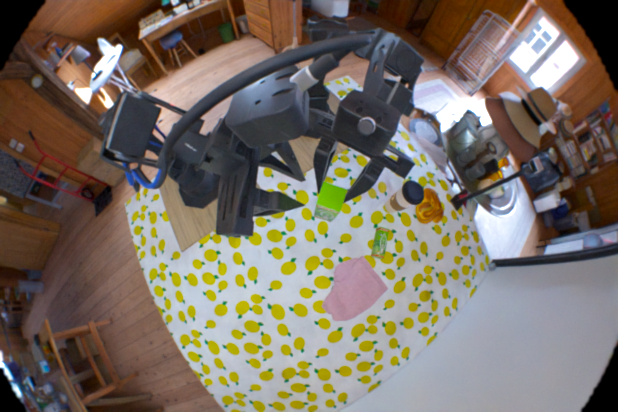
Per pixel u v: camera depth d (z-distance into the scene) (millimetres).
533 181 1477
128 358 1049
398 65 143
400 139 732
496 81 1697
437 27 1671
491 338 339
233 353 527
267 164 227
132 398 772
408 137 737
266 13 1367
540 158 1252
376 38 145
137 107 90
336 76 1797
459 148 954
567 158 1012
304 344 542
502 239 1364
